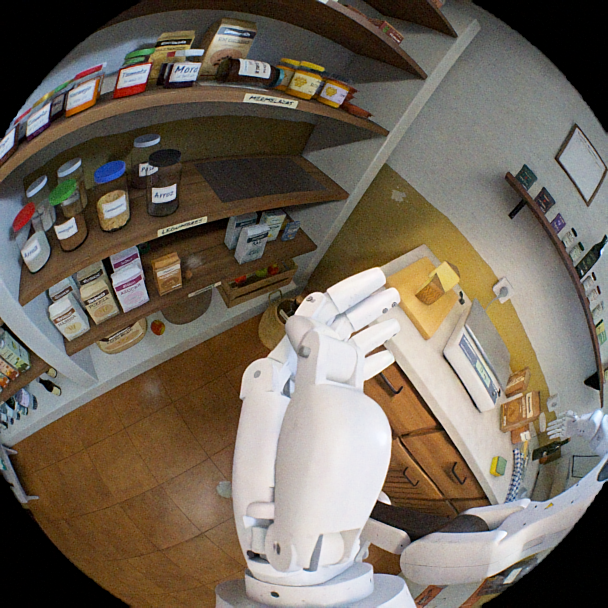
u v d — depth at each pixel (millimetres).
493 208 679
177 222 539
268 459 66
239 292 1201
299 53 494
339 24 245
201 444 961
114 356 869
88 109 137
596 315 310
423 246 963
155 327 978
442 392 553
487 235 750
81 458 565
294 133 926
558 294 541
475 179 683
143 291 689
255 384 92
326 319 120
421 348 606
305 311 115
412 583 485
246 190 714
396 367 635
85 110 133
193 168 692
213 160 762
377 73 572
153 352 979
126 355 904
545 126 261
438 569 139
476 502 501
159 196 465
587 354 410
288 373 102
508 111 376
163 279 723
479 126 534
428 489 700
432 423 595
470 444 492
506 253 708
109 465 651
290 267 1449
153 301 760
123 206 414
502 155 530
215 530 702
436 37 263
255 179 772
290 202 789
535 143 365
